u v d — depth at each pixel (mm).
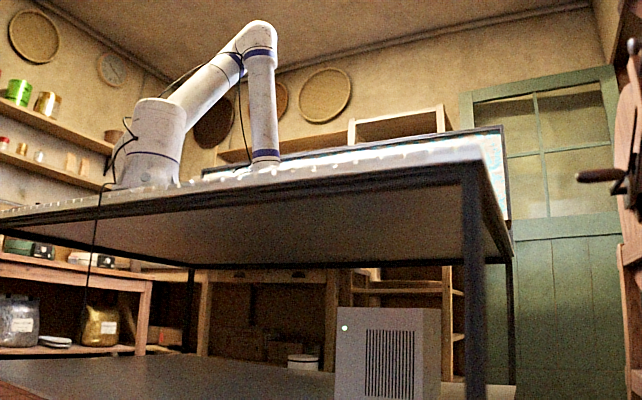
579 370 2092
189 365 1954
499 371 2293
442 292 2172
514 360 1650
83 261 2687
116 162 1319
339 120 3416
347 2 2957
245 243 1638
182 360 2109
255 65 1503
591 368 2062
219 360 2224
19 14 2659
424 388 1107
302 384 1634
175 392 1320
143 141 1123
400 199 931
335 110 3446
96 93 3290
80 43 3159
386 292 2309
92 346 2709
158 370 1727
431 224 1177
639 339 906
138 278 2932
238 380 1644
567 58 2713
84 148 3164
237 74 1593
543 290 2293
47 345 2438
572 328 2164
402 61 3295
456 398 1398
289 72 3796
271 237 1477
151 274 3163
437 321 1303
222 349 2846
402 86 3238
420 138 2116
